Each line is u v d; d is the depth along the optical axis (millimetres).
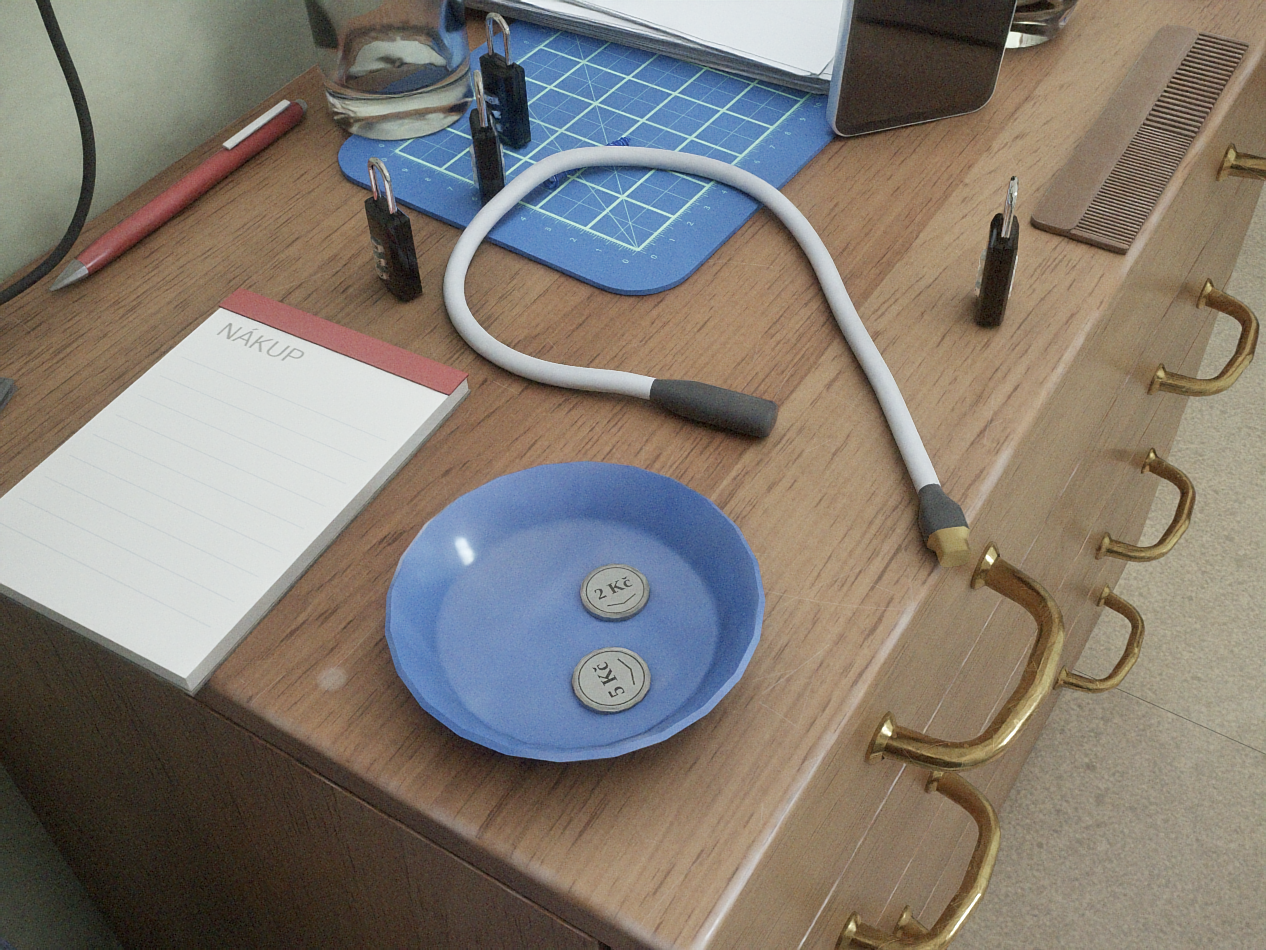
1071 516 778
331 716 414
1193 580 1449
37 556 449
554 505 447
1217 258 932
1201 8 675
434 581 427
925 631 524
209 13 602
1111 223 558
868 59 579
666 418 495
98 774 574
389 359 507
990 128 612
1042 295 534
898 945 625
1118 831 1258
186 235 578
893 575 444
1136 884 1223
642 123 617
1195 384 865
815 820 480
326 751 408
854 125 602
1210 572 1456
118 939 798
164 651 422
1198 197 728
